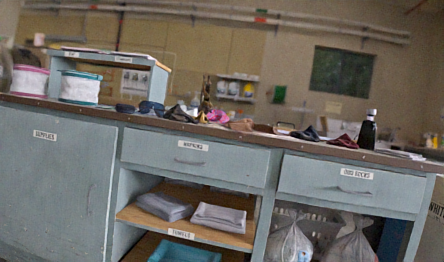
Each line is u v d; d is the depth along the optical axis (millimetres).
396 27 4049
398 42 3904
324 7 4223
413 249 875
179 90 4682
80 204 1054
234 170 950
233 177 952
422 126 4061
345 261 1022
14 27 5143
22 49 3510
